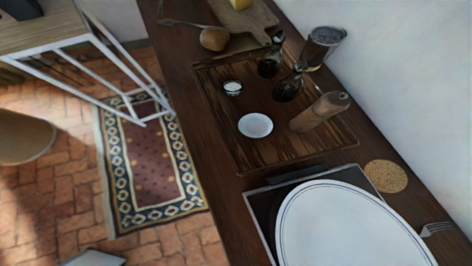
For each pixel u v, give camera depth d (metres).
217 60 0.468
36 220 1.162
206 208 1.175
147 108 1.468
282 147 0.399
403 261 0.275
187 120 0.434
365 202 0.299
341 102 0.257
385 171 0.378
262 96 0.451
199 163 0.394
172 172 1.266
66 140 1.372
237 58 0.486
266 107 0.439
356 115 0.436
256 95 0.452
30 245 1.108
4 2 0.509
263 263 0.323
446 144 0.308
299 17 0.523
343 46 0.422
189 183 1.236
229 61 0.486
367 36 0.359
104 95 1.527
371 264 0.281
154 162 1.295
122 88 1.554
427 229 0.339
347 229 0.299
